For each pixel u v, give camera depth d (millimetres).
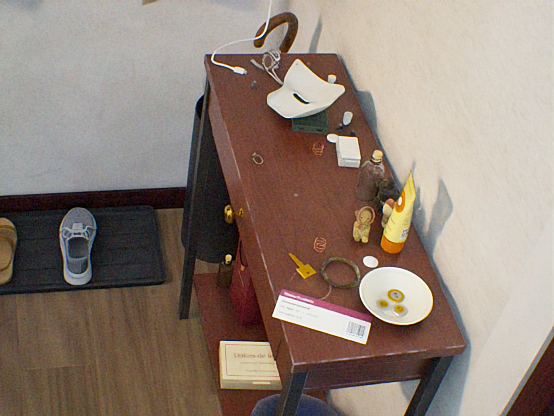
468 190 1432
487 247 1380
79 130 2469
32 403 2194
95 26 2243
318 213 1599
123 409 2228
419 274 1532
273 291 1456
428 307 1449
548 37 1177
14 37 2207
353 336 1414
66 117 2426
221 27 2337
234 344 2144
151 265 2574
